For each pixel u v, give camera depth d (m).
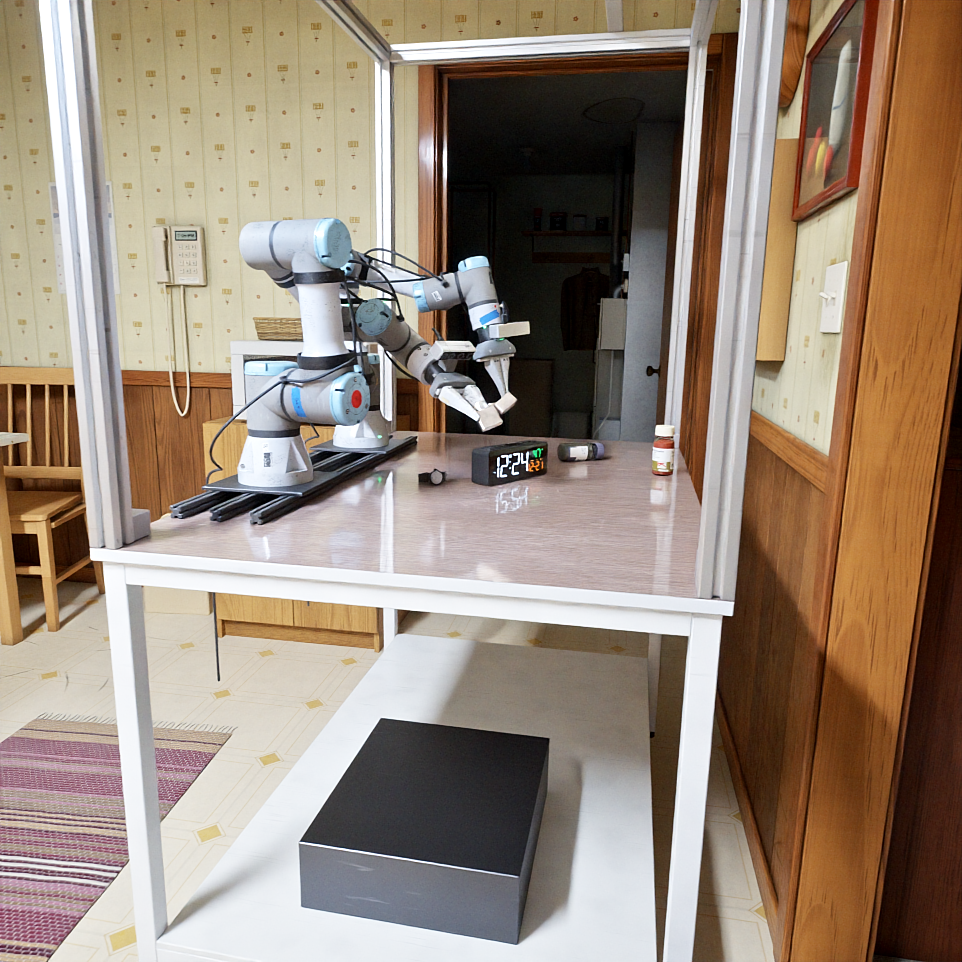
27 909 1.474
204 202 2.892
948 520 1.235
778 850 1.467
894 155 1.058
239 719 2.203
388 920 1.170
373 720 1.769
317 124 2.760
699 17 1.619
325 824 1.217
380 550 1.014
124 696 1.052
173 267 2.927
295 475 1.285
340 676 2.482
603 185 6.478
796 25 1.580
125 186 2.935
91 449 0.975
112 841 1.670
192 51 2.787
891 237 1.079
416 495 1.344
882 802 1.246
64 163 0.903
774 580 1.627
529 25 2.569
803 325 1.491
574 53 1.845
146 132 2.878
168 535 1.066
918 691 1.298
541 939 1.146
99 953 1.382
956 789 1.320
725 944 1.428
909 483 1.140
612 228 5.580
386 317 1.307
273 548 1.014
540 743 1.465
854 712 1.224
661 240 4.913
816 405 1.363
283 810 1.437
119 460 0.996
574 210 6.560
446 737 1.480
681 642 2.800
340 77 2.712
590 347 6.662
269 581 0.970
